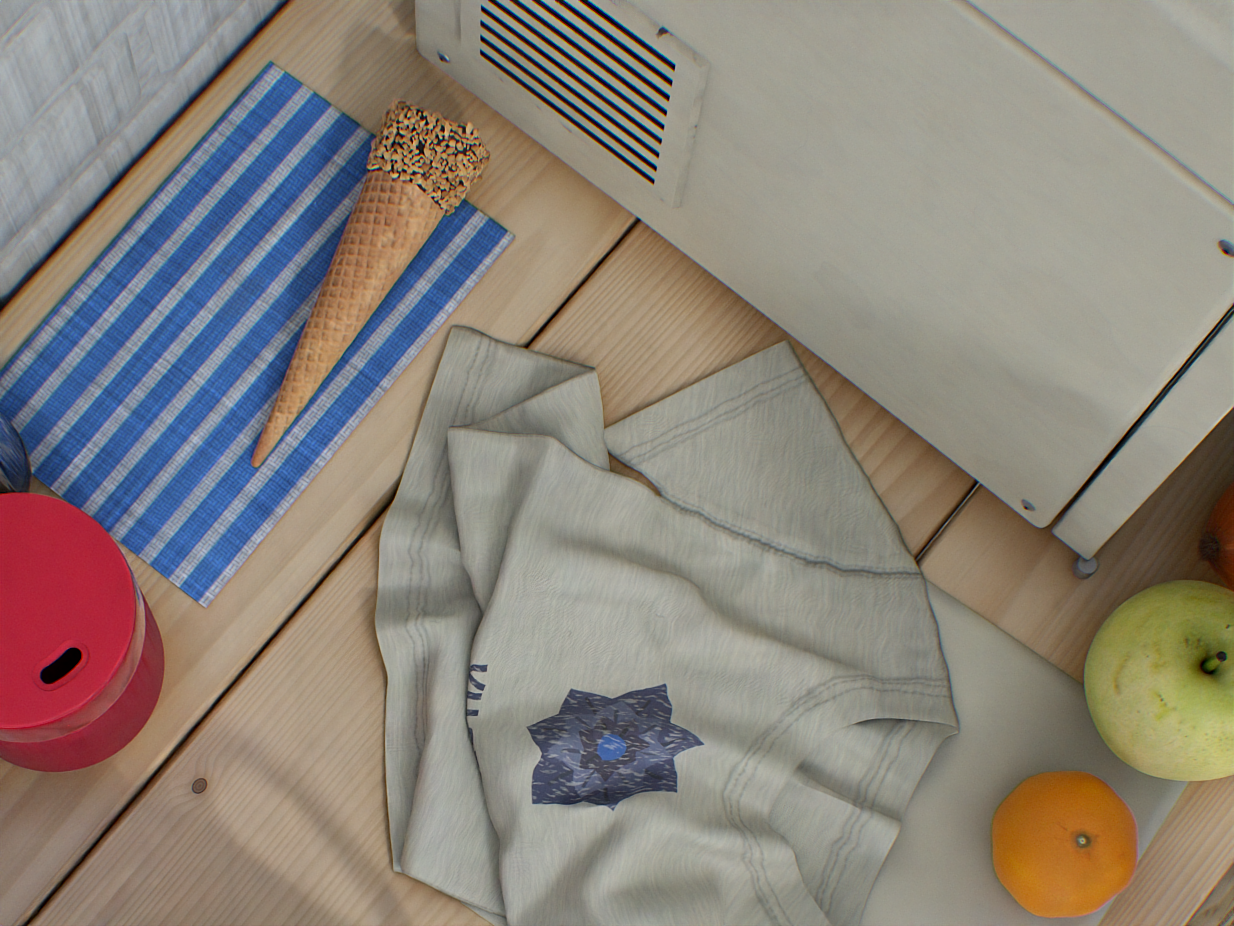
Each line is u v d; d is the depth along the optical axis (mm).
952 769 1092
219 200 1130
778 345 1121
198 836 1084
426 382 1118
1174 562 1109
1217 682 1024
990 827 1088
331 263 1110
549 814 1058
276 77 1141
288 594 1102
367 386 1117
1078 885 1037
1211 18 693
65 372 1116
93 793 1087
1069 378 945
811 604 1100
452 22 1070
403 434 1114
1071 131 790
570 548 1078
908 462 1115
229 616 1100
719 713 1082
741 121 956
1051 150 809
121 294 1123
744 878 1079
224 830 1085
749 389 1117
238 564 1103
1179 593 1040
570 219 1132
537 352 1120
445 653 1077
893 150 889
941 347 1005
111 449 1111
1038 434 1009
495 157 1136
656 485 1110
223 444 1112
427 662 1087
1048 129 799
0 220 1064
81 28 1001
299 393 1103
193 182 1132
